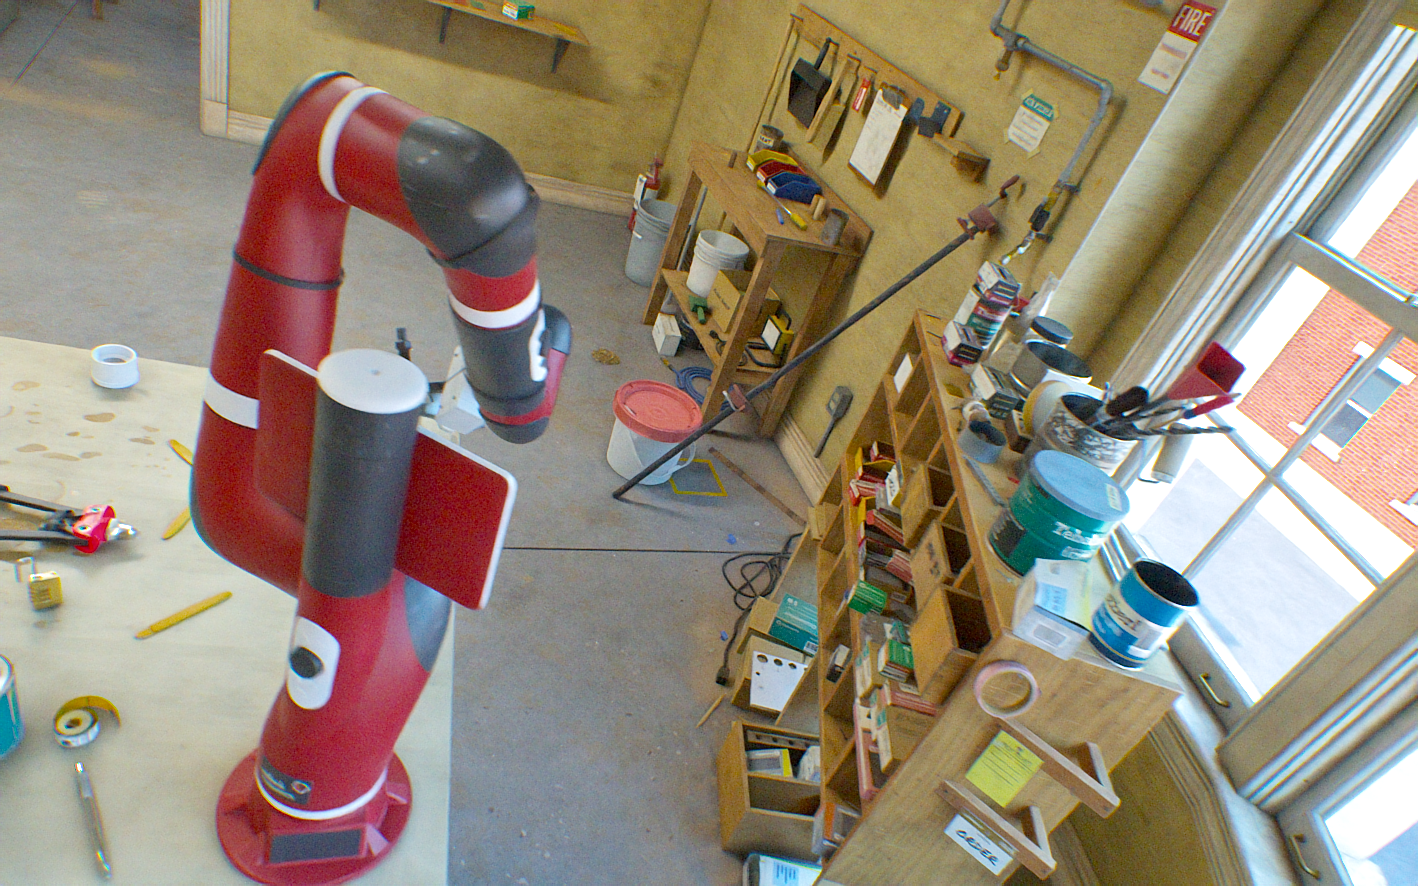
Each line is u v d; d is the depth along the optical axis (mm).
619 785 2205
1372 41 1983
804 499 3495
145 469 1363
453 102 4584
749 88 4220
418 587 896
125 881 917
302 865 975
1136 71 2280
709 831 2186
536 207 783
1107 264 2480
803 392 3637
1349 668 1761
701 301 3863
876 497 2274
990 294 2127
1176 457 1446
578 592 2686
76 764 991
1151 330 2450
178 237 3507
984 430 1792
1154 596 1277
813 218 3434
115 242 3339
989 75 2762
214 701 1103
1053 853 2424
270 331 833
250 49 4156
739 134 4288
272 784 923
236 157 4219
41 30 4637
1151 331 2448
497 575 2631
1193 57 2135
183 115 4391
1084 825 2370
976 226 2670
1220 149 2341
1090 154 2396
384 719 907
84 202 3485
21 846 911
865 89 3280
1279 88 2223
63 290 3015
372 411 683
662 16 4637
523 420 1068
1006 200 2667
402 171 737
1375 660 1708
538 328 927
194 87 4701
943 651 1411
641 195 4987
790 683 2487
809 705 2304
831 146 3550
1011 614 1364
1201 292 2302
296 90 765
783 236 3157
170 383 1534
